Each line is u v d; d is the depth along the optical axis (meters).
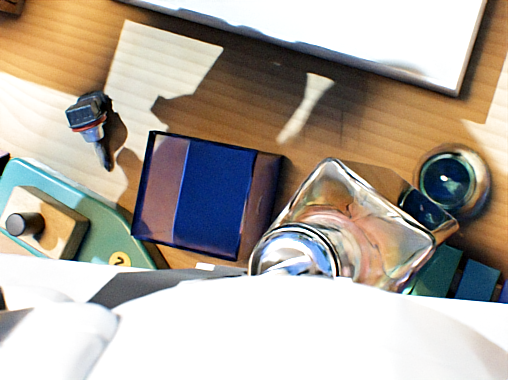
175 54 0.676
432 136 0.624
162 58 0.679
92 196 0.668
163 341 0.077
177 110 0.675
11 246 0.713
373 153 0.635
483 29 0.615
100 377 0.071
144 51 0.683
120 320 0.089
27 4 0.711
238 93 0.663
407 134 0.629
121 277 0.140
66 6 0.701
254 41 0.660
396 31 0.629
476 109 0.616
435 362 0.074
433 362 0.074
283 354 0.070
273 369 0.067
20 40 0.712
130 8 0.687
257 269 0.262
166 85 0.678
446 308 0.186
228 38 0.665
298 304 0.085
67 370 0.071
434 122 0.624
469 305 0.190
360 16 0.636
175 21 0.676
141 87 0.683
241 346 0.072
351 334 0.077
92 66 0.695
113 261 0.657
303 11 0.647
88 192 0.675
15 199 0.649
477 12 0.567
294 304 0.084
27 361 0.073
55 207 0.644
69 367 0.072
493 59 0.613
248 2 0.658
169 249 0.676
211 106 0.668
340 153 0.642
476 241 0.615
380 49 0.632
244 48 0.662
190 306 0.087
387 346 0.075
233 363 0.068
